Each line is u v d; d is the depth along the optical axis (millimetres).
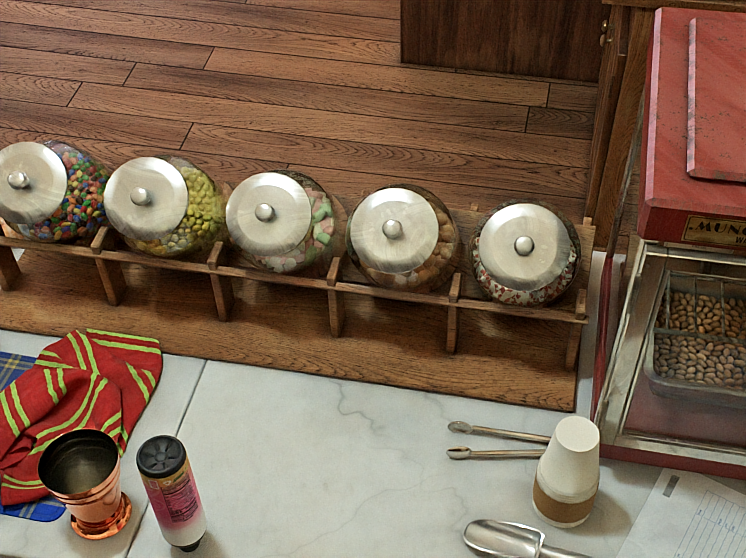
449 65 3406
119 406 1377
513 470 1338
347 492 1319
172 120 3244
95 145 3164
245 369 1455
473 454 1340
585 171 3063
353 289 1388
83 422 1385
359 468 1343
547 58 3314
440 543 1269
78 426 1383
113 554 1265
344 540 1273
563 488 1218
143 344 1469
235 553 1263
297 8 3662
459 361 1446
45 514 1300
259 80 3381
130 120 3245
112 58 3466
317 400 1417
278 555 1261
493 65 3373
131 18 3625
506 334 1478
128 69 3425
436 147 3145
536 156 3112
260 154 3131
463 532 1279
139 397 1409
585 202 2972
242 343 1472
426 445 1366
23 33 3564
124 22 3608
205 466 1347
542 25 3228
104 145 3164
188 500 1162
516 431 1379
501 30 3269
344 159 3112
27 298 1534
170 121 3241
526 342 1468
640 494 1313
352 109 3275
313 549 1266
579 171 3063
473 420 1392
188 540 1217
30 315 1512
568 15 3184
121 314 1511
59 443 1236
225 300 1473
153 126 3224
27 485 1324
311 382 1438
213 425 1391
